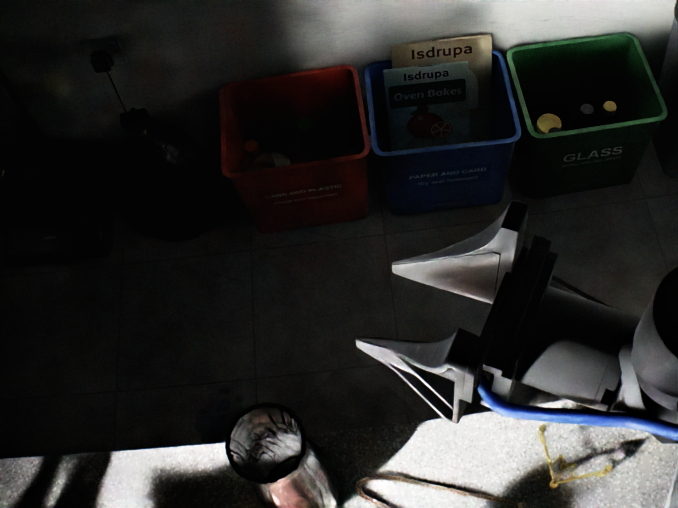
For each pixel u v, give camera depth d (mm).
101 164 2080
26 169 1850
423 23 1859
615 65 2017
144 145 1786
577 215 2003
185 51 1844
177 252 2010
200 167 1881
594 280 1899
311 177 1832
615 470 798
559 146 1836
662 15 1919
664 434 392
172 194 1848
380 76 1959
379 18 1831
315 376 1807
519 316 413
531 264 437
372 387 1784
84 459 835
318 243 2003
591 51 1965
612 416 416
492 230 471
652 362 376
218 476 820
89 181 2088
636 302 1858
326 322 1882
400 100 1981
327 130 2095
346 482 810
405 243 1990
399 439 834
